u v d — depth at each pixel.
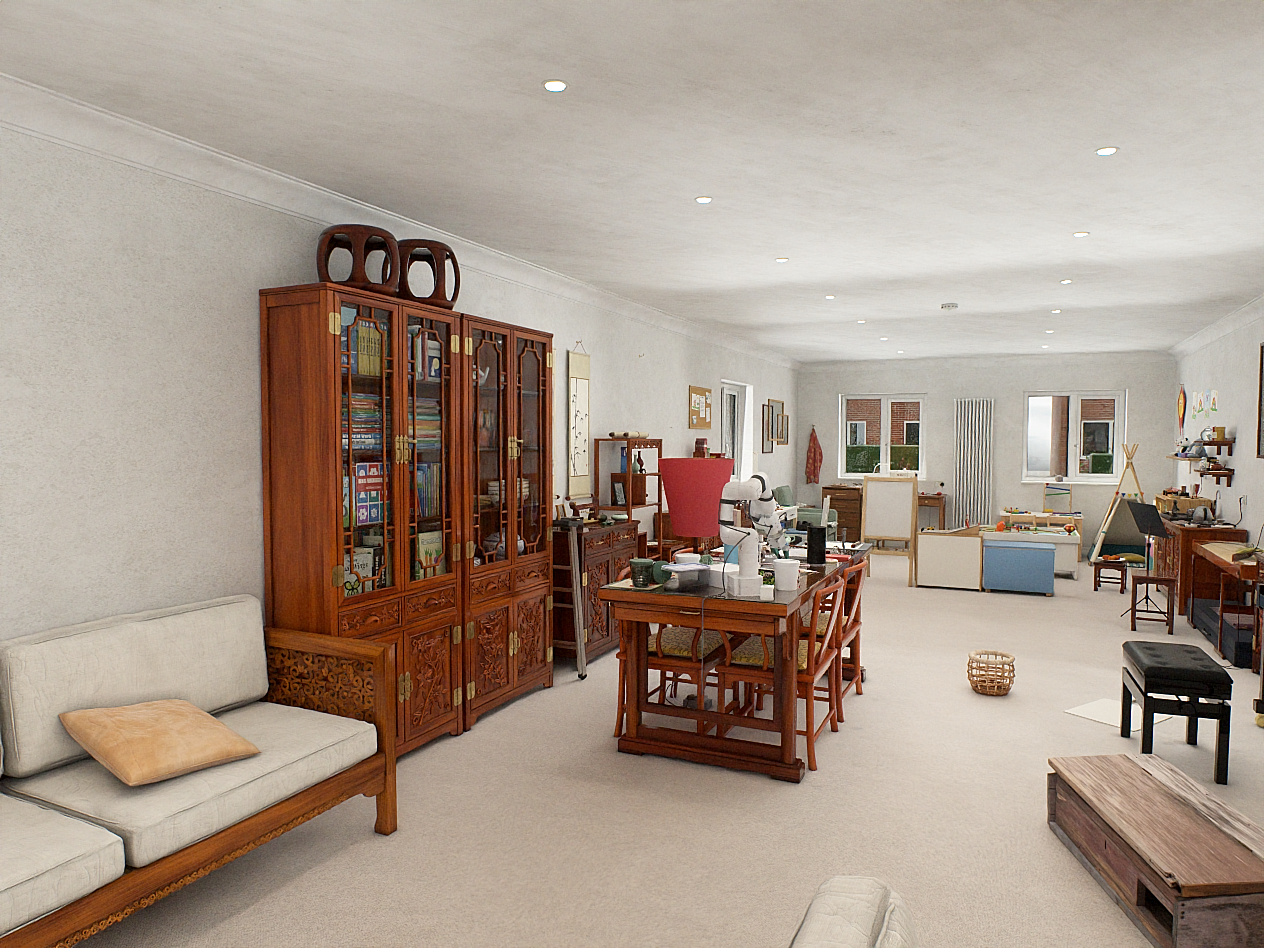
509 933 2.487
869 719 4.417
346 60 2.401
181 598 3.180
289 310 3.401
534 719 4.410
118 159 2.902
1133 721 4.334
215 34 2.238
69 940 2.039
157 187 3.049
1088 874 2.820
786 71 2.472
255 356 3.469
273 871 2.834
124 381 2.955
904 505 8.548
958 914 2.586
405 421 3.741
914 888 2.740
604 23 2.188
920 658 5.653
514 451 4.559
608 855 2.963
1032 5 2.076
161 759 2.436
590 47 2.324
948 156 3.206
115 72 2.465
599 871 2.852
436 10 2.119
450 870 2.853
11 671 2.451
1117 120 2.822
